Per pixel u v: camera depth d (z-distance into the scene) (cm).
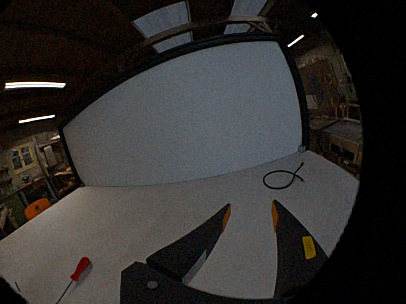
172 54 42.2
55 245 24.0
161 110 55.2
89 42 116.9
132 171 71.0
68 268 14.8
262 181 33.7
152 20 118.6
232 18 89.8
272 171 34.0
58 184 287.4
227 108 44.7
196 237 7.6
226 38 31.4
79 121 77.8
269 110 36.7
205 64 42.3
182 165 58.9
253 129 42.3
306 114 24.2
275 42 22.3
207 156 53.4
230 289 6.6
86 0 39.5
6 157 129.3
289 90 28.4
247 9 64.6
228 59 37.6
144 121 59.6
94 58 169.3
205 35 179.4
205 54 40.6
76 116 77.9
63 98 257.2
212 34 174.1
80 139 82.3
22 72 68.0
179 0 70.2
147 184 69.8
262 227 17.3
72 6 37.6
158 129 58.2
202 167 55.6
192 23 119.3
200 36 183.8
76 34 87.0
